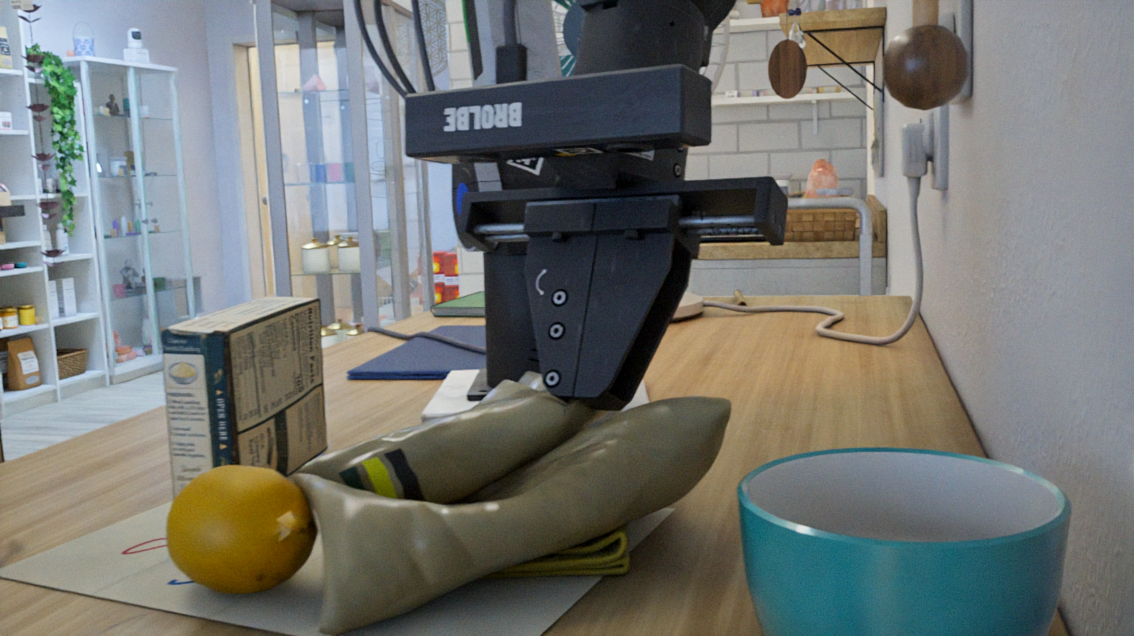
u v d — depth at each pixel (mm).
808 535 251
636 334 429
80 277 5561
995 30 535
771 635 273
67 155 5220
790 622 261
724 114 4324
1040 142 412
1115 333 297
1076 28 345
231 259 7281
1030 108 434
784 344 895
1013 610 244
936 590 240
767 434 599
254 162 7298
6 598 396
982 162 591
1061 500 265
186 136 6870
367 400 732
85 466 584
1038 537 243
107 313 5595
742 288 2069
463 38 4561
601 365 429
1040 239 413
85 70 5419
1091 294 327
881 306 1105
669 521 457
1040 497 281
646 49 454
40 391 5150
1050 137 392
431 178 6815
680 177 457
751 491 295
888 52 313
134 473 566
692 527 449
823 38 2227
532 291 456
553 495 371
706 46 507
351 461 411
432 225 6861
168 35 6680
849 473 320
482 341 944
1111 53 300
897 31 1566
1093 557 323
